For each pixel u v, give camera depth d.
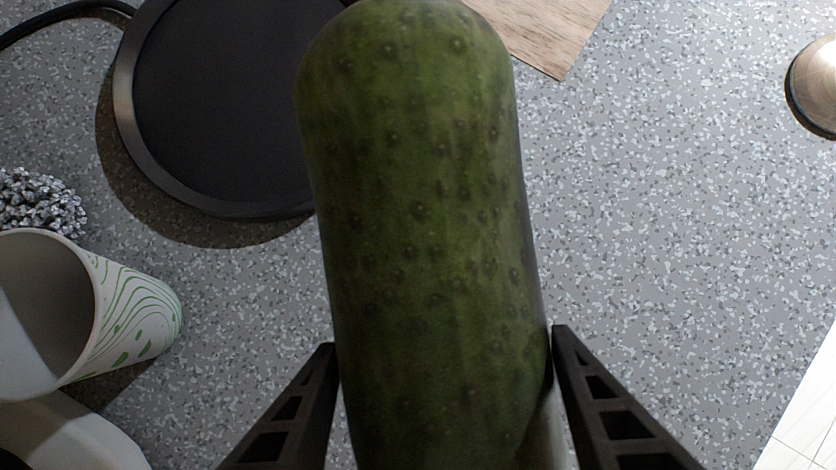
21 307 0.320
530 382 0.131
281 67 0.383
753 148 0.373
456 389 0.125
